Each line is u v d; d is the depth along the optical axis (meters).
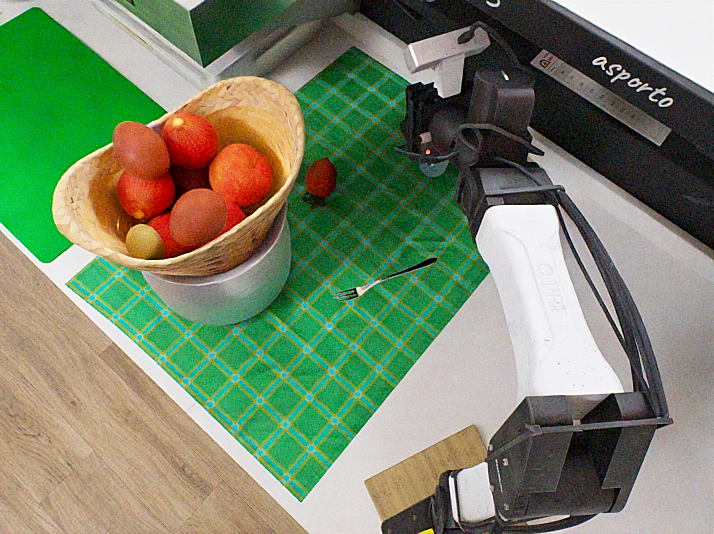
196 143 0.652
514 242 0.458
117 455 1.600
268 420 0.807
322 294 0.896
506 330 0.893
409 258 0.935
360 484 0.780
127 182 0.657
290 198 0.968
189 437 1.634
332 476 0.782
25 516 1.518
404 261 0.932
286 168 0.712
